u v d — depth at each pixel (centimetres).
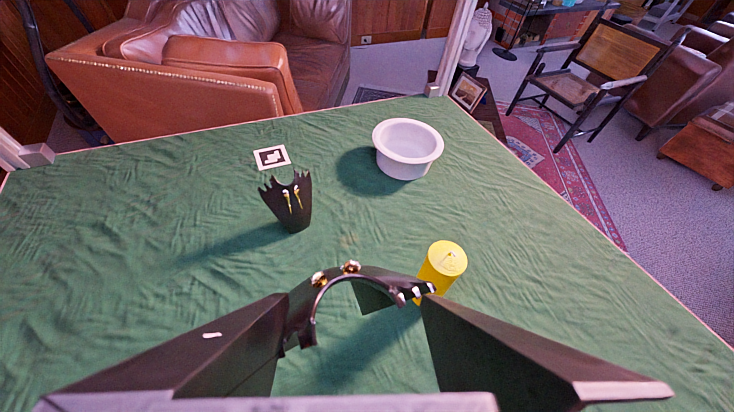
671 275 145.1
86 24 149.0
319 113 85.2
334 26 194.0
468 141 82.3
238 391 7.3
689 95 192.1
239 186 63.9
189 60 94.1
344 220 60.3
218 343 6.5
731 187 196.3
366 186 67.2
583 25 351.5
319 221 59.5
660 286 56.3
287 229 55.0
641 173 198.0
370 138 79.4
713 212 178.3
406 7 290.6
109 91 98.6
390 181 69.0
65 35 199.9
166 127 108.9
